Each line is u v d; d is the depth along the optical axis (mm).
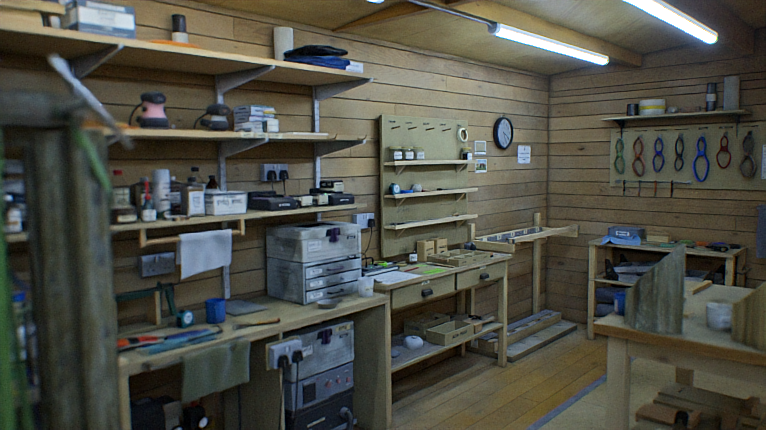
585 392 3589
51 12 1884
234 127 2751
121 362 1977
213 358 2155
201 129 2682
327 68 2648
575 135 5000
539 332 4683
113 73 2378
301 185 3135
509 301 4832
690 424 2564
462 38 3647
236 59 2297
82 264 1287
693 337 2122
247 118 2670
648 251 4654
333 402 2868
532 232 4887
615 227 4790
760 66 4041
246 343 2256
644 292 2196
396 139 3588
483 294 4532
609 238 4616
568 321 5142
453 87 4096
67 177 1288
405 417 3272
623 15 3436
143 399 2366
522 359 4189
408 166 3686
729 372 2064
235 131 2542
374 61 3497
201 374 2116
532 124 4954
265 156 2953
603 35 3873
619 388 2317
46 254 1292
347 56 3332
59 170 1289
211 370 2152
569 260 5124
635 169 4636
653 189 4592
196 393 2108
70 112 1153
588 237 4988
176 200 2486
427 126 3805
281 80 2898
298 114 3094
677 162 4438
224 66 2447
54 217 1292
